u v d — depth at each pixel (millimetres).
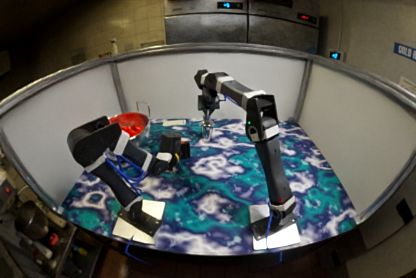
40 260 389
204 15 960
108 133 284
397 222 233
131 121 920
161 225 492
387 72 361
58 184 509
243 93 392
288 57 833
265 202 555
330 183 577
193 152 840
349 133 529
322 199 516
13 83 1475
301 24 883
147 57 908
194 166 750
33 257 373
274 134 375
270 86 973
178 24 1015
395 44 230
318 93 781
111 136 292
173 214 533
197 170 727
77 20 1448
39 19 1032
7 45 882
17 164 277
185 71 961
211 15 956
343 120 572
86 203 538
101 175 297
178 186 648
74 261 721
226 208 549
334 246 692
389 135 279
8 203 285
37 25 1170
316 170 663
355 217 364
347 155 539
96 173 285
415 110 140
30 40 1432
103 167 298
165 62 928
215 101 634
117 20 1547
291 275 785
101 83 844
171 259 862
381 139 323
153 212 523
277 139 387
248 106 373
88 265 737
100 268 840
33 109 372
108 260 928
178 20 994
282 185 385
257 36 1020
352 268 442
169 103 1110
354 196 448
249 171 705
